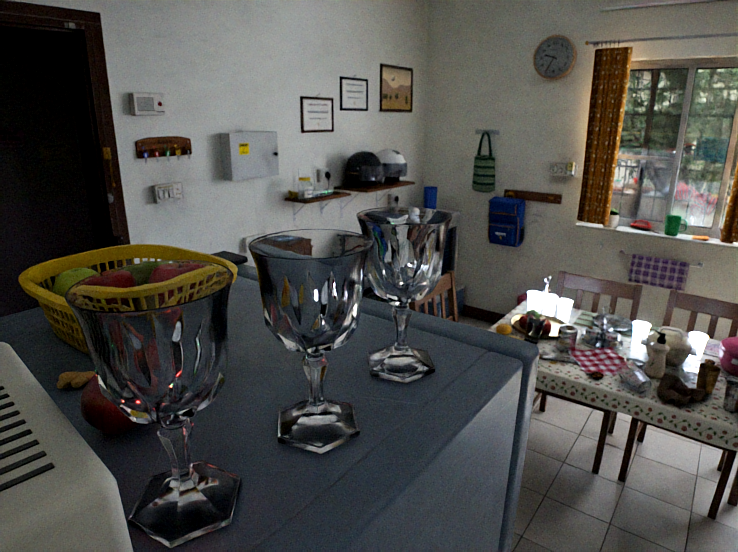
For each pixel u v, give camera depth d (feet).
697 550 6.267
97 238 7.561
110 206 7.106
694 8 9.103
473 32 12.020
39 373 1.570
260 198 9.394
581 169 11.255
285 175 9.792
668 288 10.553
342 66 10.470
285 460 1.176
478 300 13.892
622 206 11.179
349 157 10.854
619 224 11.272
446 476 1.295
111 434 1.264
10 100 9.760
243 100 8.622
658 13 9.500
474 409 1.391
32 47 9.873
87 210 11.495
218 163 8.476
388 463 1.166
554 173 11.560
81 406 1.202
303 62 9.563
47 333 1.875
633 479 7.636
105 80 6.667
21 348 1.746
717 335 10.277
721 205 9.971
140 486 1.081
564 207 11.728
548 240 12.185
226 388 1.497
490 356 1.697
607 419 7.448
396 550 1.135
